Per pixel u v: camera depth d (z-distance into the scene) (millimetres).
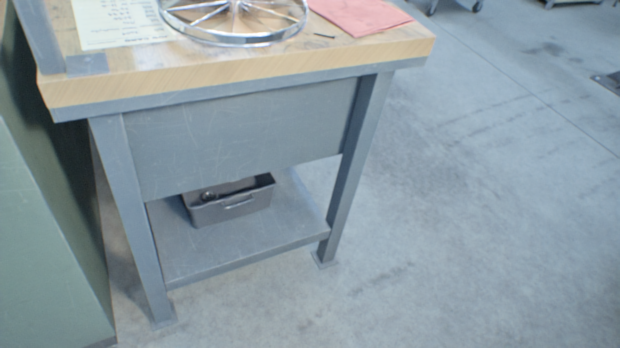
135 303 1213
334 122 995
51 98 536
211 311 1229
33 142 682
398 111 2166
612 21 3820
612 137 2289
